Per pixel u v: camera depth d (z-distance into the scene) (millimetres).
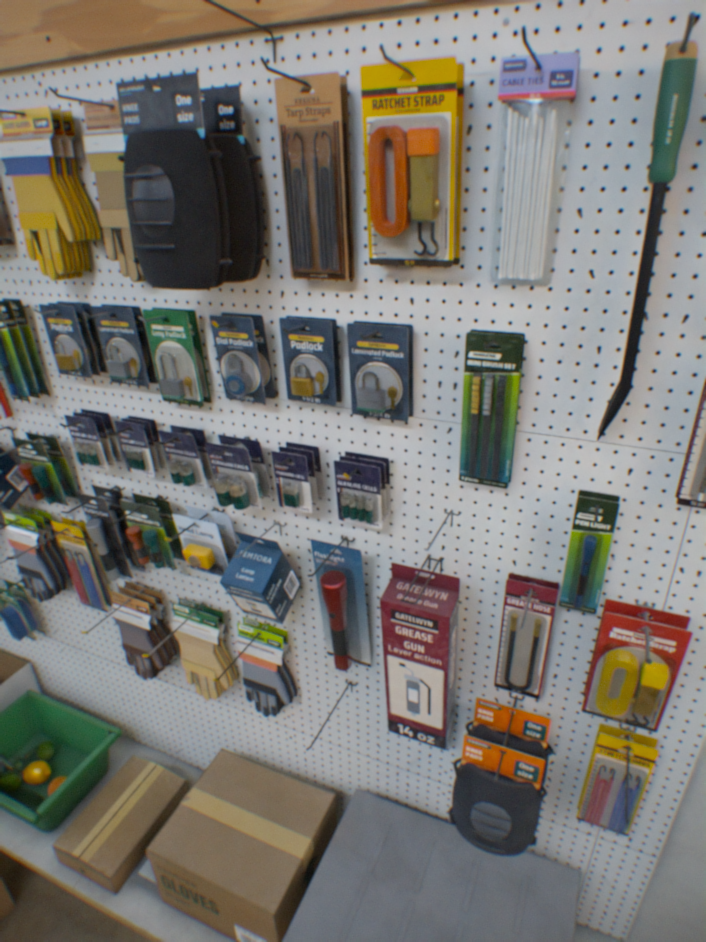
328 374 950
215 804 1383
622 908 1247
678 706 985
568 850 1238
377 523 1009
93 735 1709
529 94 677
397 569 1020
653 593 920
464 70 698
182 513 1286
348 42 771
